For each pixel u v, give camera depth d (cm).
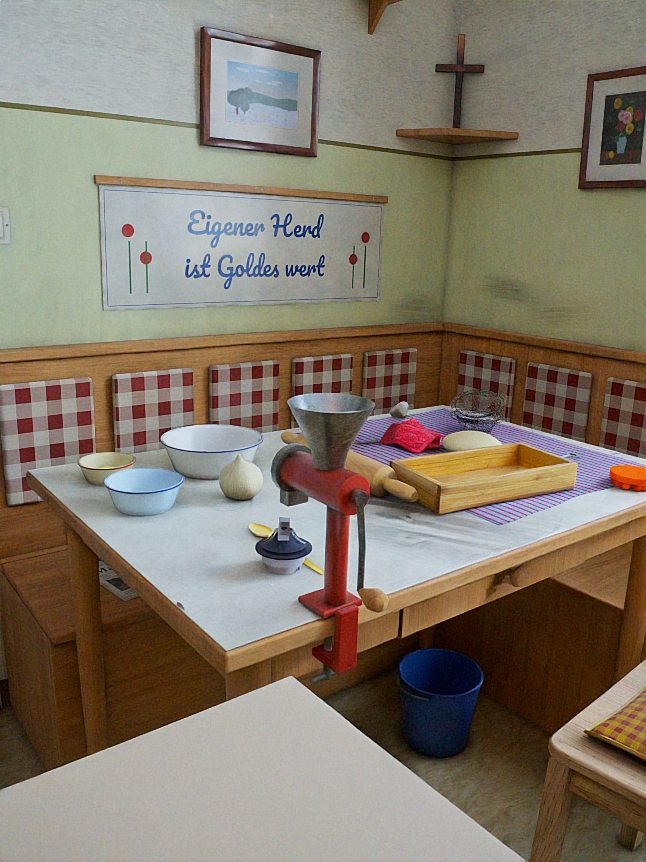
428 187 233.8
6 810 46.6
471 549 105.4
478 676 176.2
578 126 200.4
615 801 104.6
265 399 206.0
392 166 223.0
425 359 244.4
